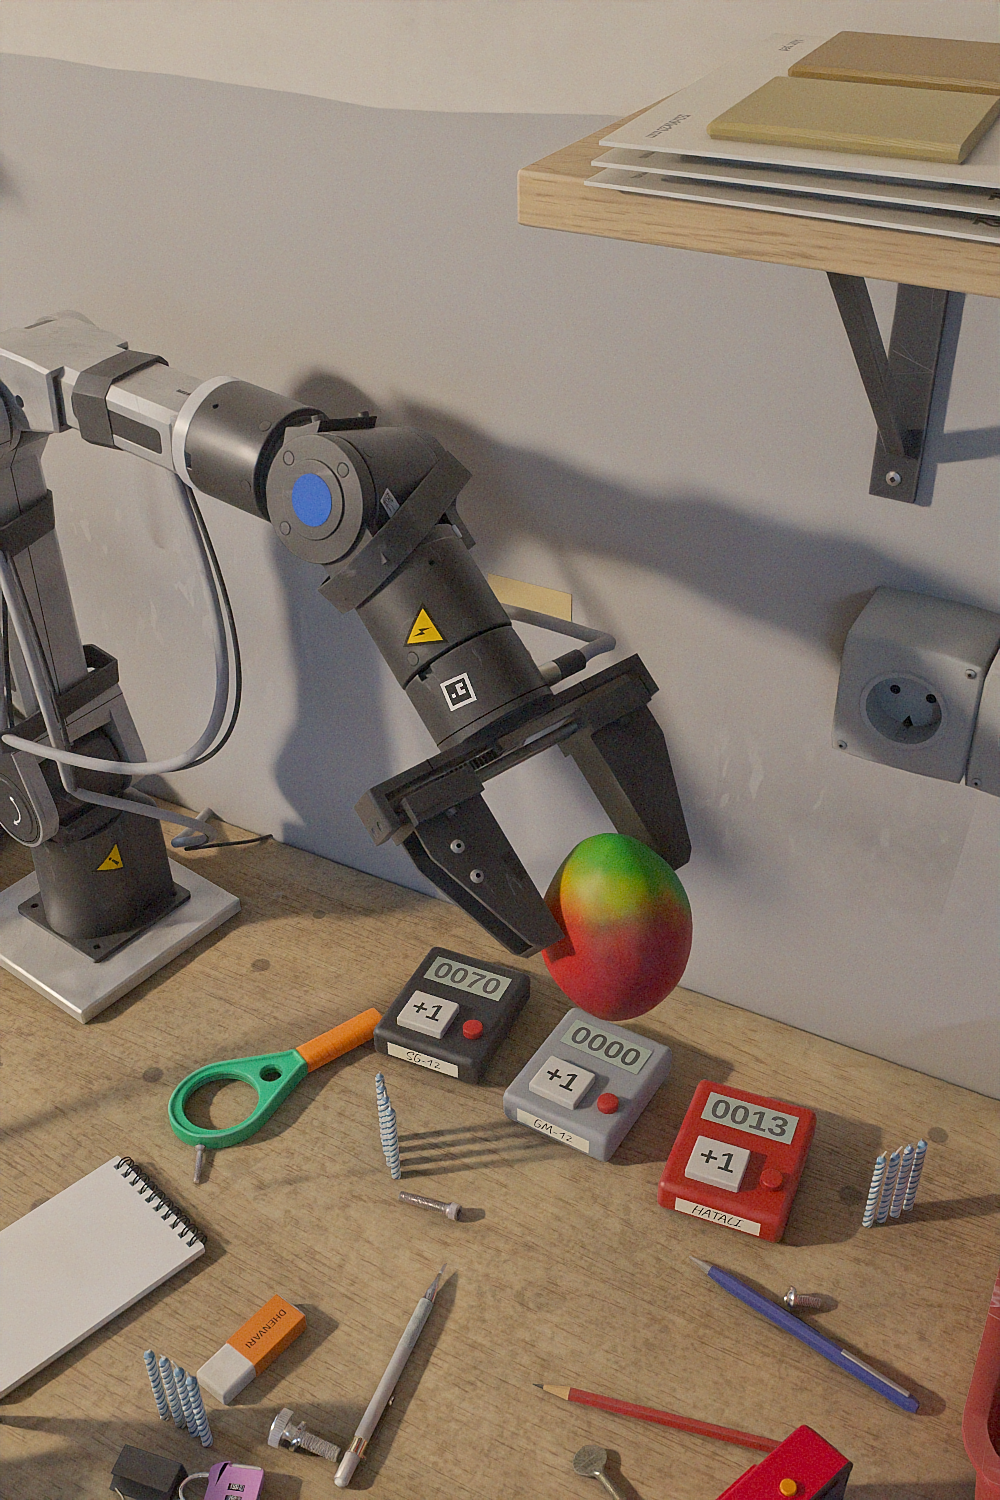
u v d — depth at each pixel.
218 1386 0.768
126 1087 0.950
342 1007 1.006
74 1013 0.994
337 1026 0.974
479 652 0.645
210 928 1.064
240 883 1.112
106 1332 0.807
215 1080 0.954
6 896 1.082
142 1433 0.759
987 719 0.736
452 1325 0.809
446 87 0.757
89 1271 0.829
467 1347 0.798
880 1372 0.783
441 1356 0.794
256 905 1.091
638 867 0.621
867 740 0.778
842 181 0.473
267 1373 0.787
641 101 0.713
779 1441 0.746
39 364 0.747
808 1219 0.863
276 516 0.673
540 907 0.633
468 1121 0.925
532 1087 0.908
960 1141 0.907
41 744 0.904
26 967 1.022
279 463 0.665
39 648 0.862
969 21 0.625
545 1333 0.805
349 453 0.644
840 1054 0.967
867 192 0.462
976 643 0.739
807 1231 0.856
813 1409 0.766
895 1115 0.925
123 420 0.731
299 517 0.663
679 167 0.488
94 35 0.844
